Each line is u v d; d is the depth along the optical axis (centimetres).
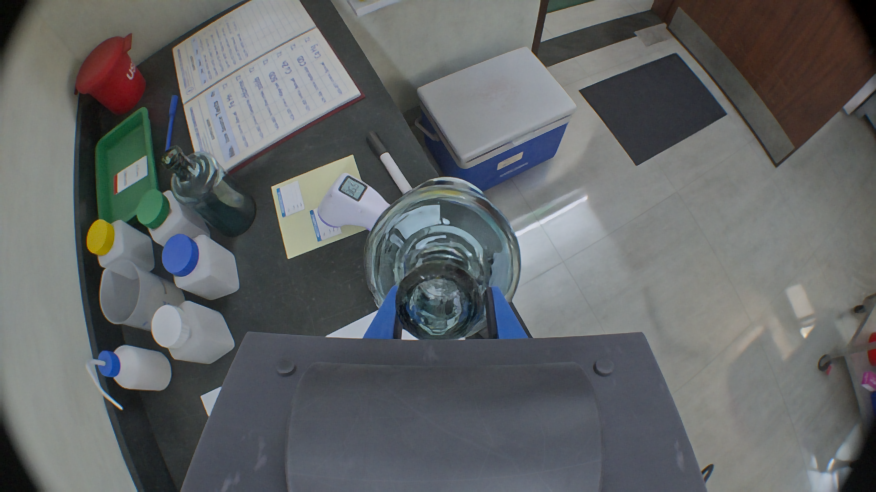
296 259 58.0
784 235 147.3
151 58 74.8
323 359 12.1
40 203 44.4
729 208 152.6
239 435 9.4
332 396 8.5
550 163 161.3
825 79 105.8
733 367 131.4
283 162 63.1
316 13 74.3
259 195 61.5
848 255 141.5
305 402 8.3
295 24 72.0
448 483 7.4
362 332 54.3
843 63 92.4
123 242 50.6
